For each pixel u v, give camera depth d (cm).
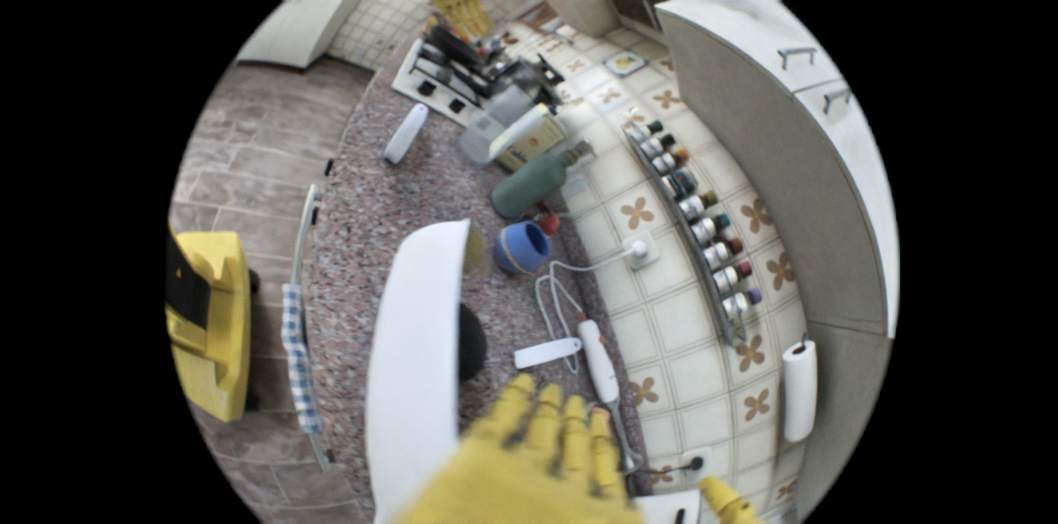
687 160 43.9
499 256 35.8
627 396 50.0
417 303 13.0
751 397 31.7
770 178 26.4
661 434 44.1
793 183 19.1
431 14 85.8
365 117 23.8
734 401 34.5
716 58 18.4
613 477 7.0
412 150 30.6
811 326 22.2
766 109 16.0
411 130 24.1
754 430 28.2
